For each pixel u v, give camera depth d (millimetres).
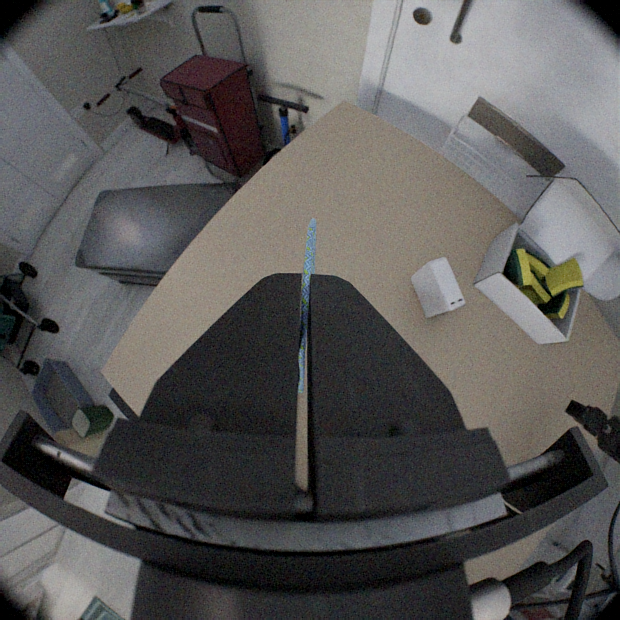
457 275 526
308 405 73
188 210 954
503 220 550
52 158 1074
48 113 827
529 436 464
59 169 1177
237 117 876
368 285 523
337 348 68
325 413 52
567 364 489
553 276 428
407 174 567
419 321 511
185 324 512
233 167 1131
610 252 332
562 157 421
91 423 961
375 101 698
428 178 566
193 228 941
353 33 490
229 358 63
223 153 1035
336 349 68
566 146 387
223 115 811
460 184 565
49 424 997
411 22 376
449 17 308
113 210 967
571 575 507
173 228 943
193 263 533
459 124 589
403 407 54
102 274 1089
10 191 903
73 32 541
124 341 507
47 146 980
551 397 477
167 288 525
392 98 656
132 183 1383
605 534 637
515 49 281
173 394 53
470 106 511
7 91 469
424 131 701
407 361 66
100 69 908
